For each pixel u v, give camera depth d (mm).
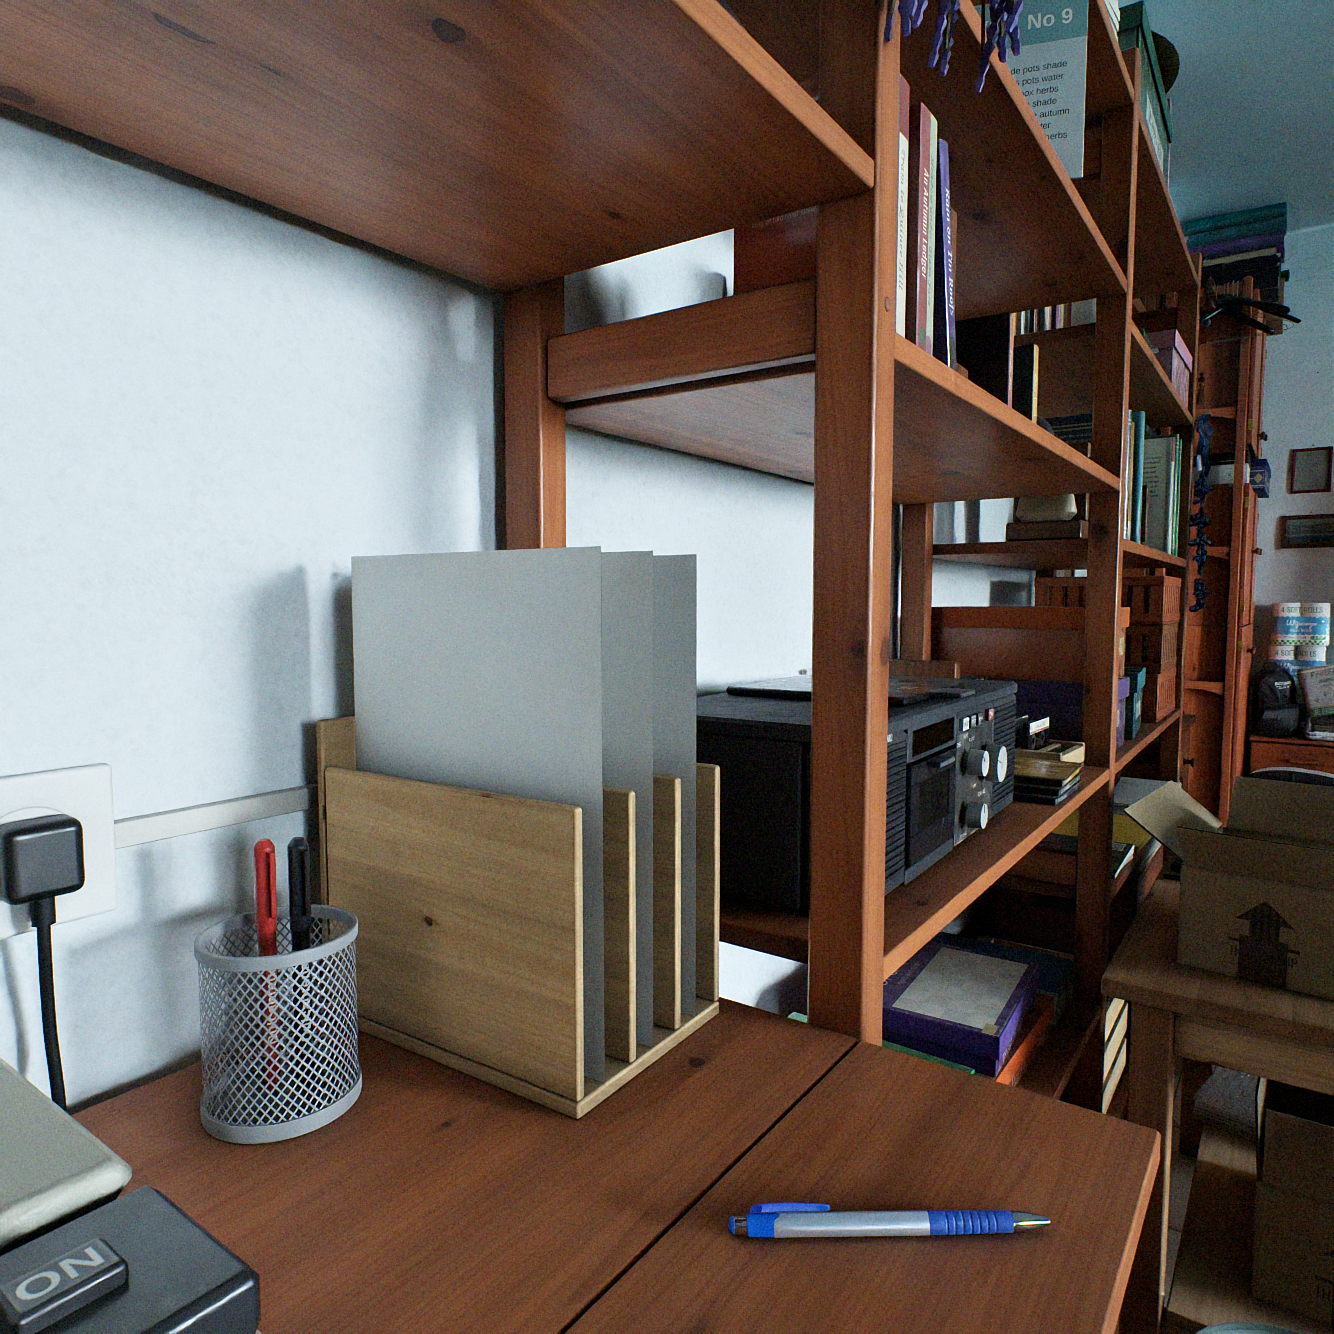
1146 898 1355
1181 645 1980
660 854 553
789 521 1157
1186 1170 1631
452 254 630
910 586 1431
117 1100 496
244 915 513
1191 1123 1665
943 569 1653
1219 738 3612
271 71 412
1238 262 3510
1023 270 1146
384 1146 455
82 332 488
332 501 616
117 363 502
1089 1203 412
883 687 570
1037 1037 1138
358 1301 354
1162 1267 1082
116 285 500
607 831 514
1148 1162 443
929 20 653
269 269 573
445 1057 531
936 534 1614
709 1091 506
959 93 746
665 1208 409
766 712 721
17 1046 477
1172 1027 1060
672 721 572
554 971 479
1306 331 4098
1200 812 1273
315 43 392
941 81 729
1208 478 3611
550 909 478
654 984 562
